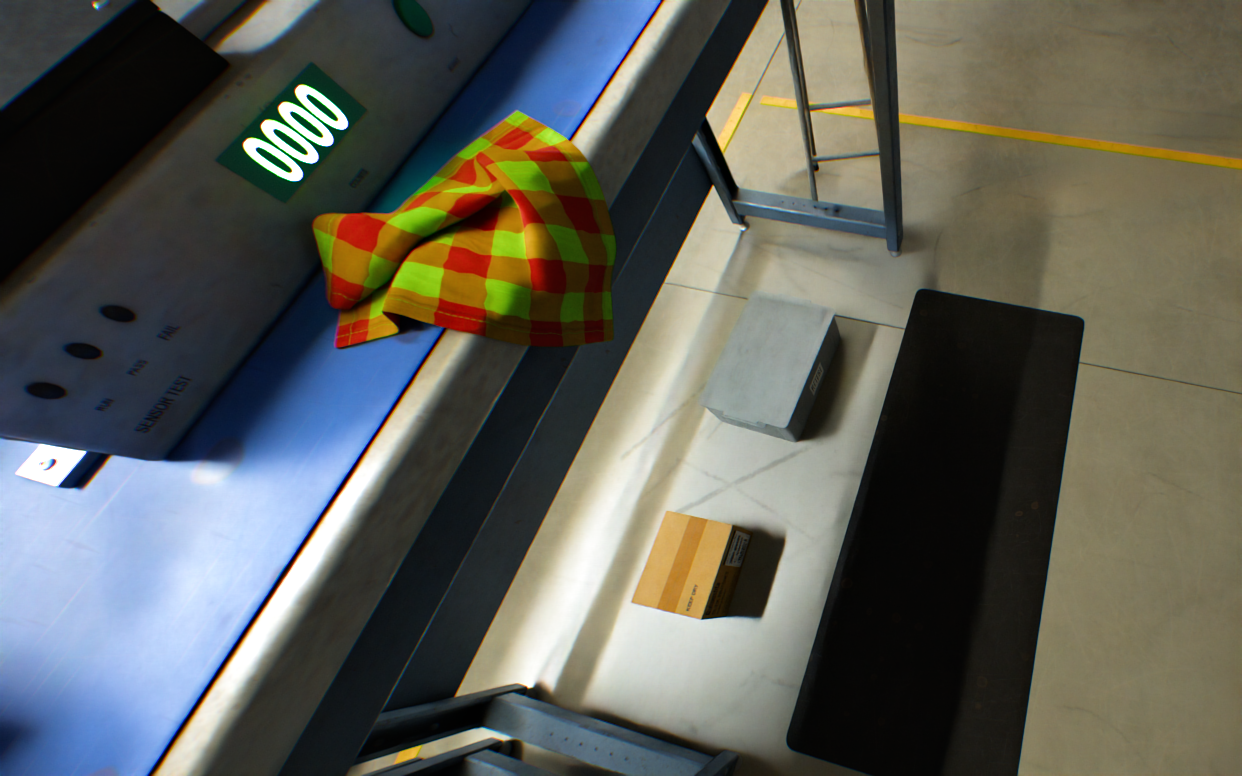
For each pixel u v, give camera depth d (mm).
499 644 1065
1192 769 929
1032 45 1671
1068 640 1017
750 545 1116
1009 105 1575
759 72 1686
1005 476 1135
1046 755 948
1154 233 1371
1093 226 1390
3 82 172
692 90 387
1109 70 1611
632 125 299
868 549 1091
